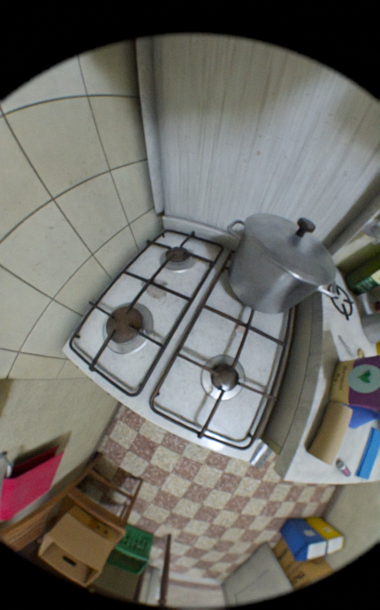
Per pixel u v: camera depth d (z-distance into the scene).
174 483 0.649
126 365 0.259
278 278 0.171
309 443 0.130
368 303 0.245
